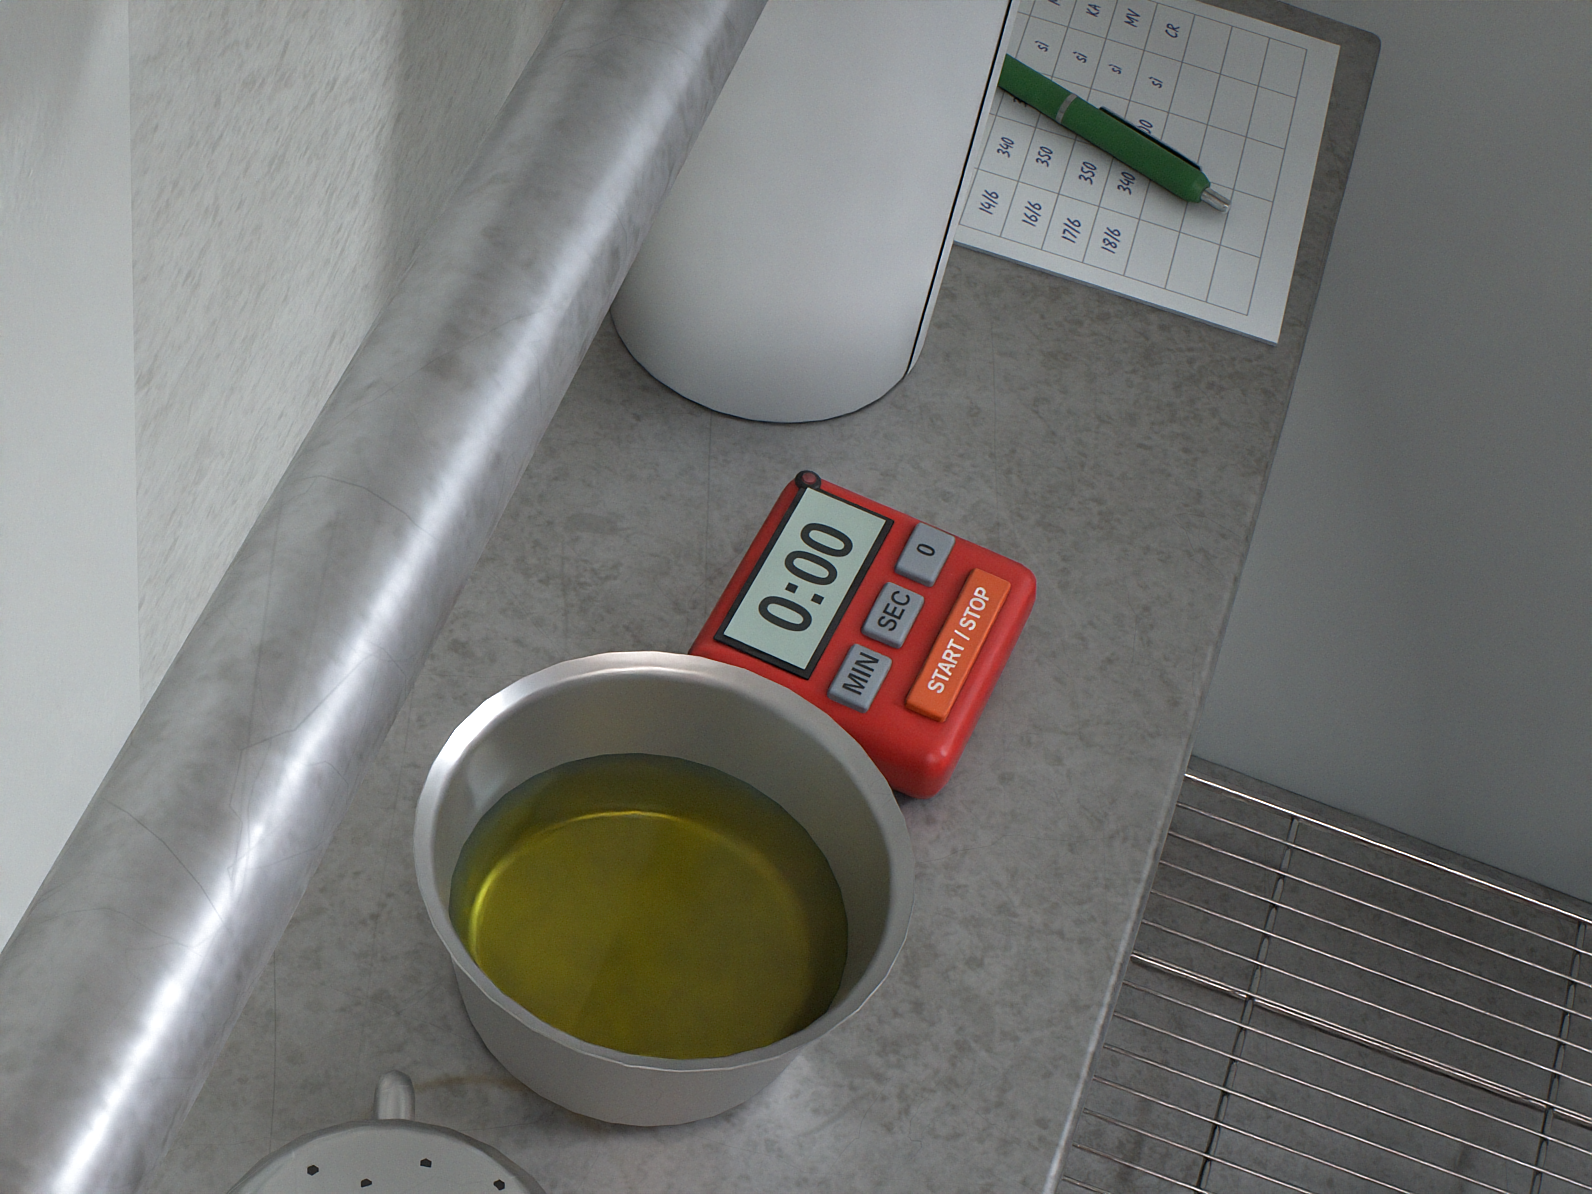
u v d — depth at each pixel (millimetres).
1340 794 1211
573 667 651
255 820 296
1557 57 893
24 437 534
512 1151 638
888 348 755
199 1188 631
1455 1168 1087
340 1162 524
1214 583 738
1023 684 717
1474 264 972
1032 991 664
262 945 296
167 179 557
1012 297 798
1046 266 804
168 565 655
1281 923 1153
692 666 652
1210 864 1170
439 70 726
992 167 828
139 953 285
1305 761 1205
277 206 634
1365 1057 1116
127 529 615
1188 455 765
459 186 357
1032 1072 651
